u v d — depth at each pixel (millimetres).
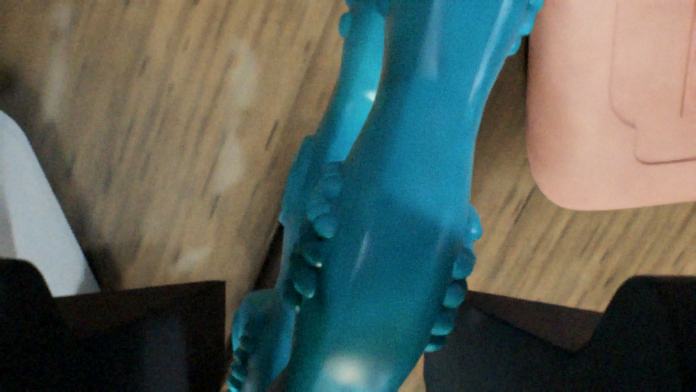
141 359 107
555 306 123
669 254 305
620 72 237
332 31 255
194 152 267
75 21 245
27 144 257
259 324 181
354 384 114
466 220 114
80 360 90
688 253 306
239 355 181
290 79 260
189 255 284
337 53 258
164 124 262
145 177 270
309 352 113
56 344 84
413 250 109
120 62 252
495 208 289
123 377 102
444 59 113
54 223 261
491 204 288
